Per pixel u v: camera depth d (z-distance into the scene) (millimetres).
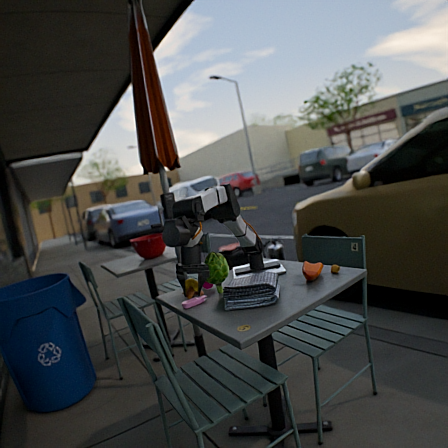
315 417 1257
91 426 1417
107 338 2617
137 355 2215
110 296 4024
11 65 2574
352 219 2206
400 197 1838
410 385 1273
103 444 1272
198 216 821
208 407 878
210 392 956
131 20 1466
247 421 1331
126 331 2723
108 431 1370
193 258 818
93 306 3682
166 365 740
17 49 2343
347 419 1189
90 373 1820
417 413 1083
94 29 2466
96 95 4131
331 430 1150
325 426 1157
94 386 1830
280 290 1023
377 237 2041
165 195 1586
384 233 1986
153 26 2692
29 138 5157
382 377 1403
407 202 1799
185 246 817
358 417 1181
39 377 1513
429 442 912
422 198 1704
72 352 1682
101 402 1641
